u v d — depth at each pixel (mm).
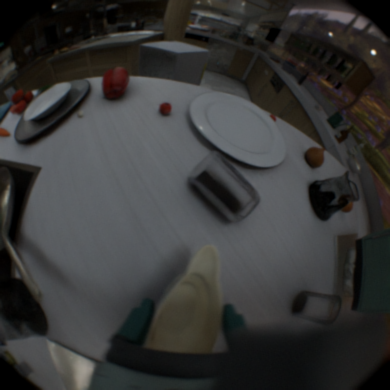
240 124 324
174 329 149
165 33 938
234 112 339
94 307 139
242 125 324
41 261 131
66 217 172
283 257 239
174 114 294
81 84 258
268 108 1467
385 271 104
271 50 1809
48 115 206
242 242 230
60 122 219
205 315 150
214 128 293
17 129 152
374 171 469
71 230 169
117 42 582
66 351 73
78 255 160
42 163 180
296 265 240
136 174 226
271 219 260
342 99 656
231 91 2119
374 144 436
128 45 641
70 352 76
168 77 885
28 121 181
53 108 197
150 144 252
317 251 268
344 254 284
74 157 206
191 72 948
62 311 114
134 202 211
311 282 235
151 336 104
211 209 237
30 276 69
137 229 199
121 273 171
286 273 229
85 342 104
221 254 216
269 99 1441
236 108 350
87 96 264
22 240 124
